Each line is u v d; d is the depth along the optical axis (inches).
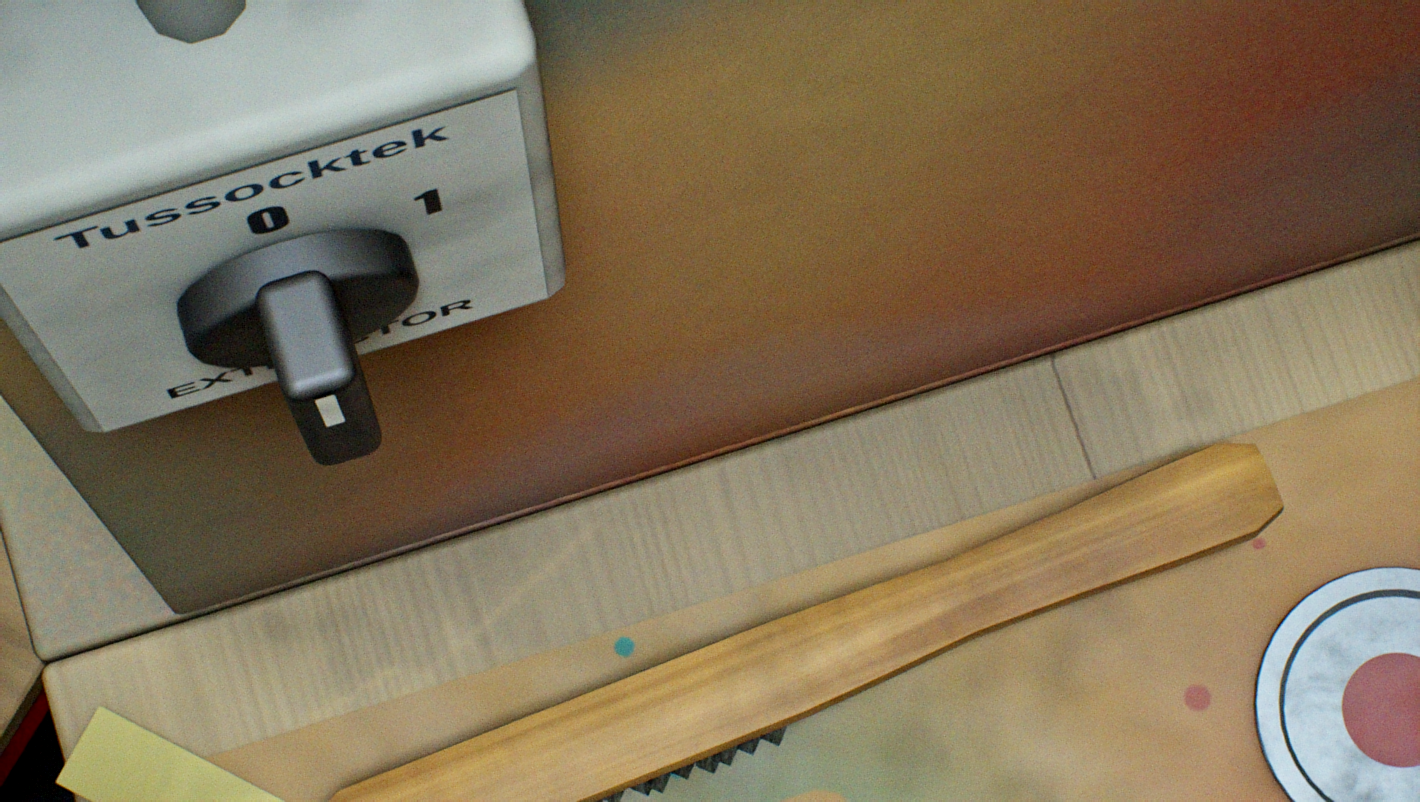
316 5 18.46
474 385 30.83
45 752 59.60
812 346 33.38
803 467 36.43
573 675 35.78
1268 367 36.77
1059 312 35.30
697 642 35.89
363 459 32.08
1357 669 35.82
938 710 35.72
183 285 20.04
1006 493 36.37
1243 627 35.98
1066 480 36.42
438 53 18.39
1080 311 35.56
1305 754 35.58
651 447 35.29
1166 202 32.40
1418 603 36.03
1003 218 31.10
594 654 35.85
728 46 24.33
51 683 35.75
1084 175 30.58
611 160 25.94
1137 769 35.57
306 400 19.47
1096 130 29.33
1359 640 35.91
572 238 27.52
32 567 36.06
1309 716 35.69
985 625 34.36
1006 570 34.41
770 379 34.12
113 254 19.13
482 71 18.43
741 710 34.16
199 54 18.38
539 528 36.22
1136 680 35.82
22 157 18.21
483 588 36.04
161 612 35.96
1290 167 32.63
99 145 18.23
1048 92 27.83
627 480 36.48
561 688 35.74
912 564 36.13
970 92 27.17
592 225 27.36
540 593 36.04
